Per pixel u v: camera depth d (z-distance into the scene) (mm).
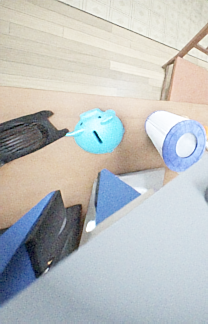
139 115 339
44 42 647
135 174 327
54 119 239
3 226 208
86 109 268
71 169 258
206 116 508
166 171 402
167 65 917
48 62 659
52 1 657
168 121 232
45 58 652
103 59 808
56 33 672
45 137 233
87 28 751
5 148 199
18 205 217
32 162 225
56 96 239
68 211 246
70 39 707
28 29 612
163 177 378
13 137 200
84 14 739
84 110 266
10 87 206
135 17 916
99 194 57
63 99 245
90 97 271
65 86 704
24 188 220
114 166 307
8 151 202
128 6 884
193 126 215
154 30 1011
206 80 853
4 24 569
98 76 799
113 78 848
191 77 768
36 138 226
